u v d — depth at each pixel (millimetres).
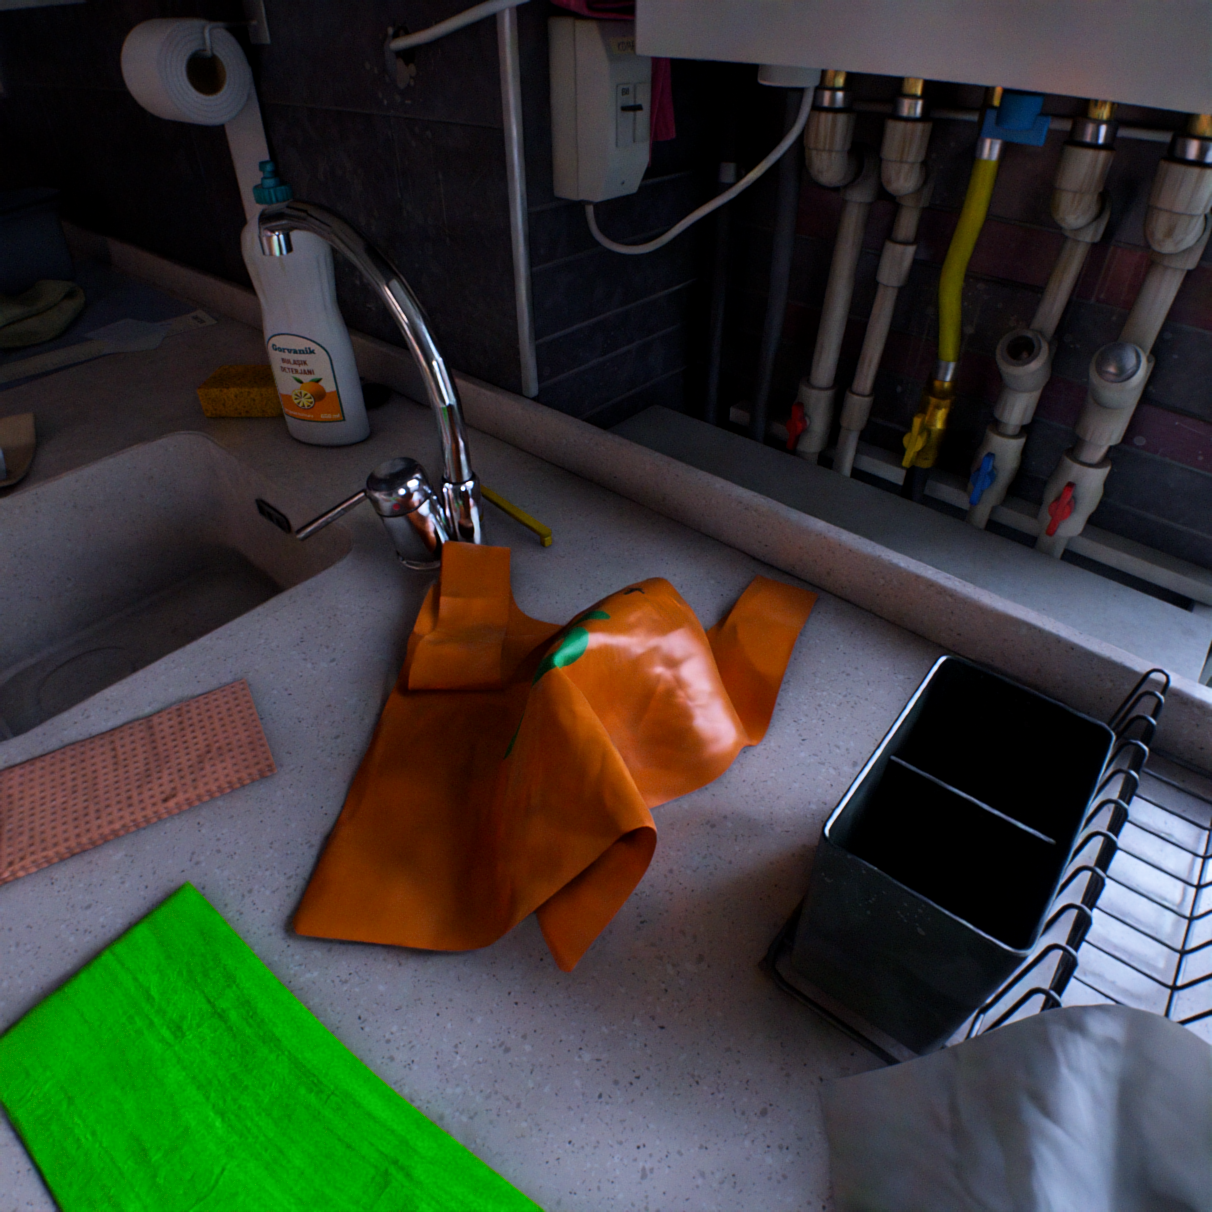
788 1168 303
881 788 343
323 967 368
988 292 679
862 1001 328
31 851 405
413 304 527
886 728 487
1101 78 329
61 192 1379
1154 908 388
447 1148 303
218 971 358
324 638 553
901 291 732
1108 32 318
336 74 704
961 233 561
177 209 1073
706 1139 312
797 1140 311
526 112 600
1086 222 512
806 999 346
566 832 340
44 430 815
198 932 373
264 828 430
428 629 546
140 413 842
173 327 1050
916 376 765
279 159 837
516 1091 326
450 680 487
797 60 414
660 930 385
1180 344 597
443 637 517
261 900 395
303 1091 318
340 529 666
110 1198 286
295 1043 333
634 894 400
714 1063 335
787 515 587
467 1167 297
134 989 351
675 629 465
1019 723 353
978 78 362
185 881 403
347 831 421
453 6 575
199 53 733
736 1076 331
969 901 342
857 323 779
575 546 641
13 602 742
